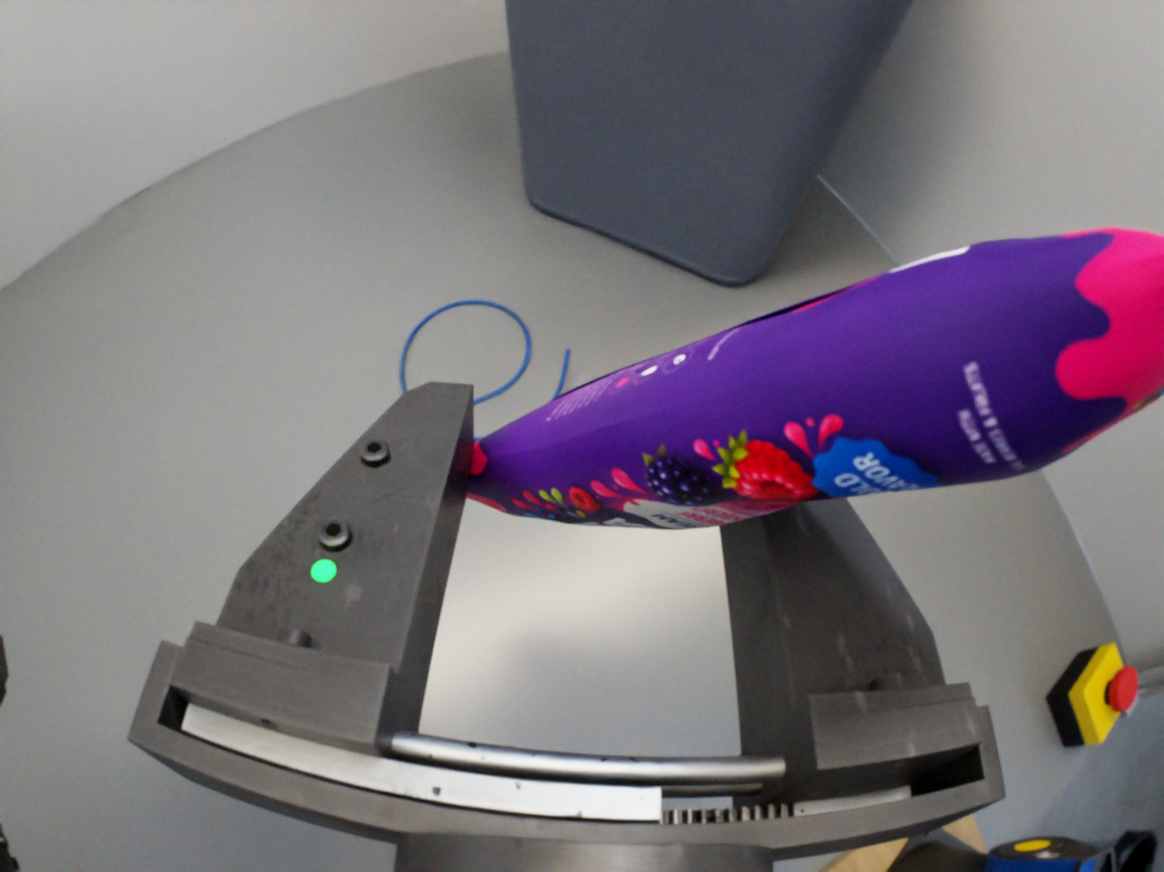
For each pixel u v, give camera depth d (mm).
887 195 513
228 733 70
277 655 75
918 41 376
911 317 56
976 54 329
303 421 427
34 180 407
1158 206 236
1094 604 394
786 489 78
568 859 52
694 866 53
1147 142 219
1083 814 865
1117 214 279
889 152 482
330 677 74
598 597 388
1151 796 832
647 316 486
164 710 69
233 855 280
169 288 476
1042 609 392
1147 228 255
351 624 87
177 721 72
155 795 288
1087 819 855
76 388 423
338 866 291
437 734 341
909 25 373
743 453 80
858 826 67
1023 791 320
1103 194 284
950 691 79
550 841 54
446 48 621
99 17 316
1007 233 398
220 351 449
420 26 573
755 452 78
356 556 97
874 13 230
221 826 289
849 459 68
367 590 93
